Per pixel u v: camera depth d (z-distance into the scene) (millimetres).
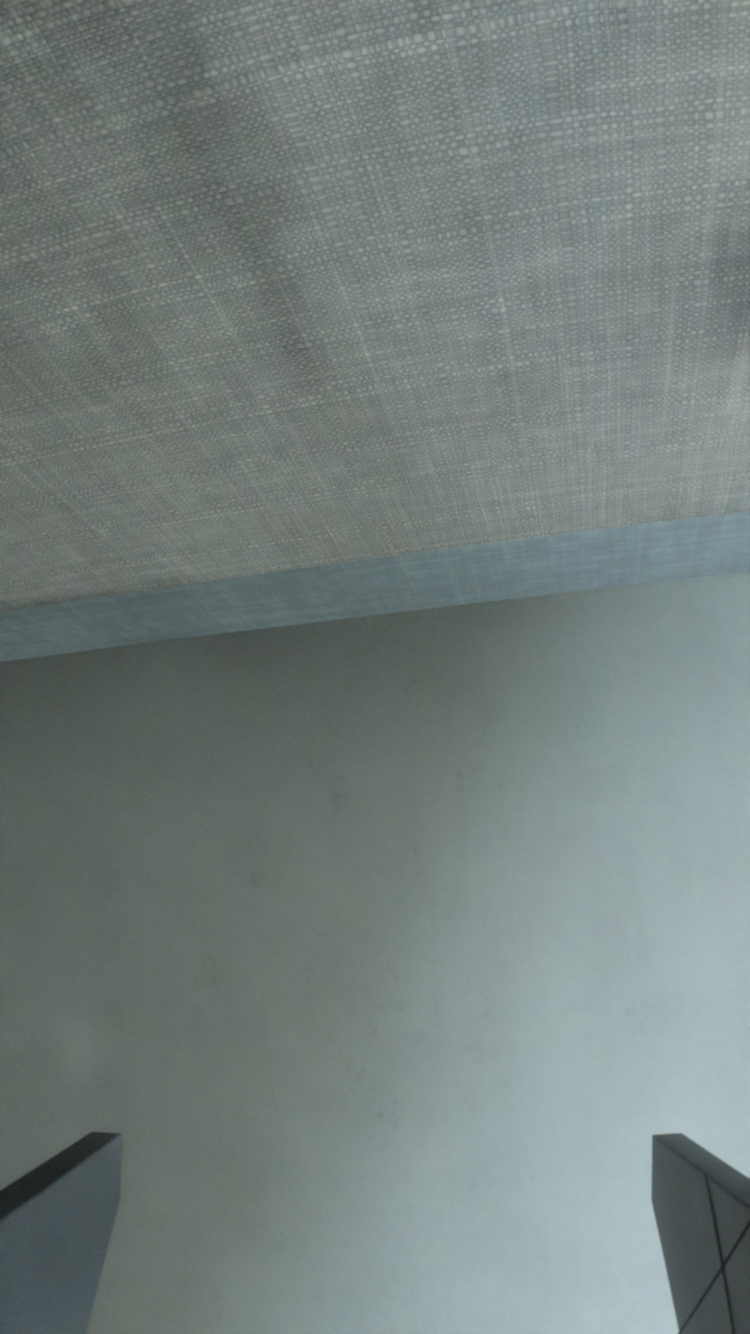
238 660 512
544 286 212
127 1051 454
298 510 316
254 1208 410
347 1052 425
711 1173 96
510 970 418
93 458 282
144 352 234
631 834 424
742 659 436
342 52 152
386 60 153
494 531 332
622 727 442
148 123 166
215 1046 443
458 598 392
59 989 476
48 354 233
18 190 180
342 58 153
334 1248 394
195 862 479
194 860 480
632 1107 382
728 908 400
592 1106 387
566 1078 395
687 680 440
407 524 326
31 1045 469
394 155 175
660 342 231
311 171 179
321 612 404
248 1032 441
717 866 408
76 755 521
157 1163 430
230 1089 434
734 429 267
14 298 212
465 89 159
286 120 166
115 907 483
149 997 461
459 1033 415
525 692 462
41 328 223
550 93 159
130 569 356
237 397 255
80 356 235
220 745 498
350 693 487
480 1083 404
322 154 175
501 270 207
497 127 168
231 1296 397
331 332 229
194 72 155
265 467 290
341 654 496
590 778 438
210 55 151
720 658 439
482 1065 407
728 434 270
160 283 210
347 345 234
